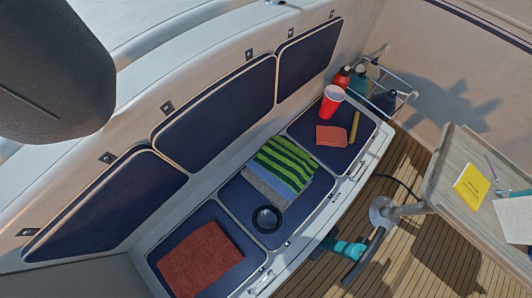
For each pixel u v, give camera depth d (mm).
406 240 959
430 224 991
